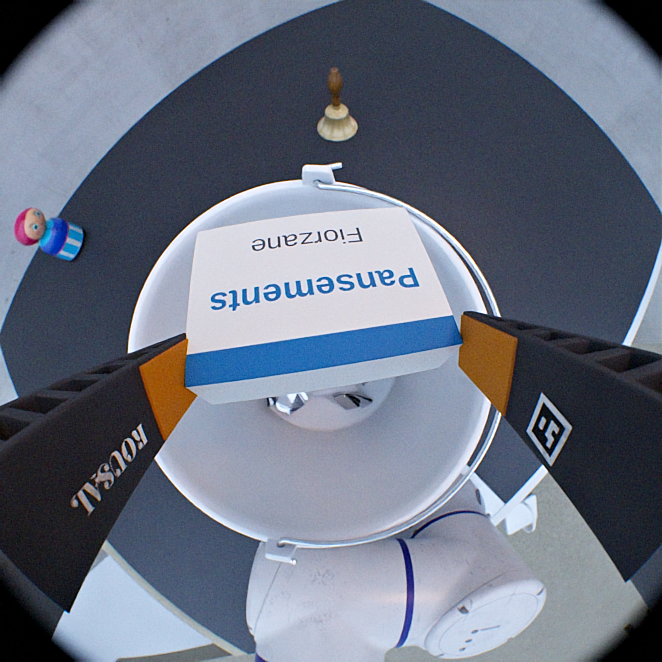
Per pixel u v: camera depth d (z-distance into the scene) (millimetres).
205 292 100
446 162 503
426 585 221
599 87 498
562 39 449
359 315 98
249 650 457
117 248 510
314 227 116
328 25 532
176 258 224
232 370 87
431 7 535
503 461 475
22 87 192
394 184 502
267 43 532
